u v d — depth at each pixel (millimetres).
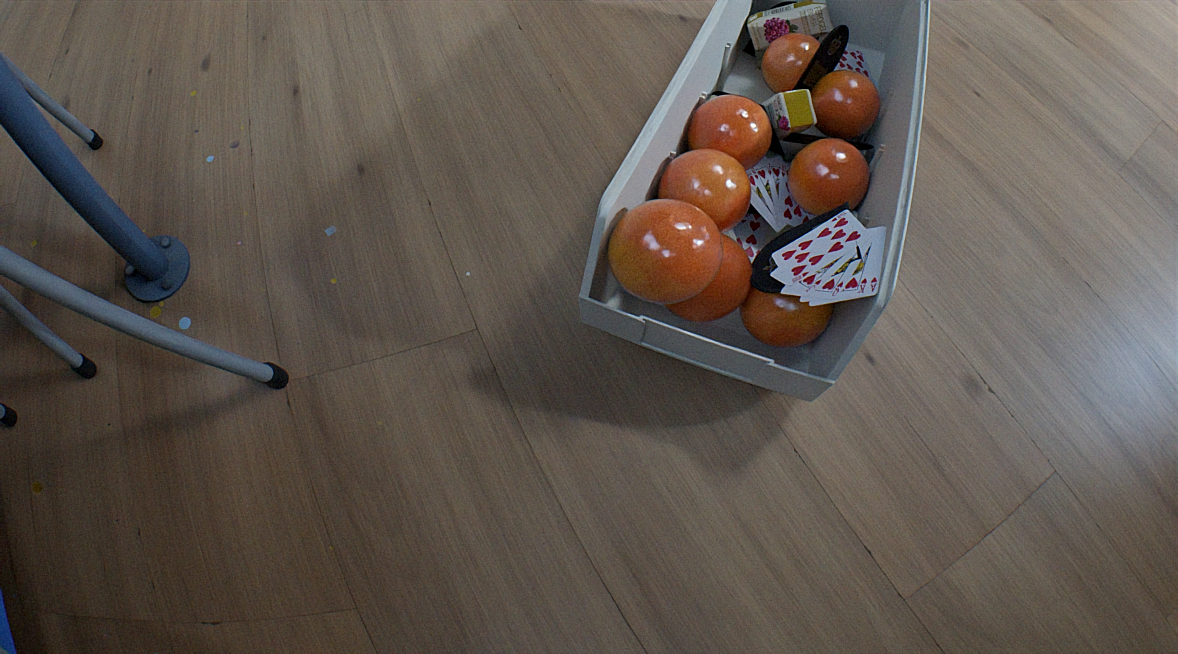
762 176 602
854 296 370
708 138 571
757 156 571
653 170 517
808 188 554
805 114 596
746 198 509
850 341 368
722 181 501
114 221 458
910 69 555
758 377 415
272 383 436
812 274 418
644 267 400
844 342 383
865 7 748
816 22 733
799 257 446
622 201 447
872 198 518
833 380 377
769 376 406
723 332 500
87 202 427
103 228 448
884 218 436
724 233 546
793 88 647
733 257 463
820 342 462
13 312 347
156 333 336
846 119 625
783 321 447
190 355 362
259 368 427
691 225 411
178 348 352
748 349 477
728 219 500
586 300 446
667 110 497
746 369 421
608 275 486
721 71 704
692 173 508
